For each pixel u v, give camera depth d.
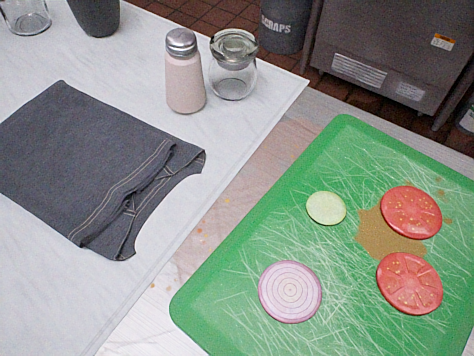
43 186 0.465
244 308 0.388
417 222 0.445
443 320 0.388
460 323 0.387
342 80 1.967
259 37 2.093
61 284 0.407
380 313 0.390
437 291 0.399
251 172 0.500
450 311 0.394
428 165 0.501
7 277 0.409
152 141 0.507
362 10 1.563
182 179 0.487
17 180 0.465
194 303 0.389
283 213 0.452
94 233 0.432
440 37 1.472
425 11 1.439
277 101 0.574
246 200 0.476
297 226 0.443
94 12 0.594
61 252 0.427
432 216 0.450
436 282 0.405
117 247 0.425
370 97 1.904
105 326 0.385
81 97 0.540
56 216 0.435
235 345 0.368
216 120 0.548
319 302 0.390
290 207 0.457
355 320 0.385
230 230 0.452
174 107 0.542
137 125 0.522
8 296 0.398
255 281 0.404
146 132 0.514
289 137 0.537
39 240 0.435
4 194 0.464
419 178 0.488
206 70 0.608
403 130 0.552
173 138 0.510
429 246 0.434
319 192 0.466
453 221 0.454
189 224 0.453
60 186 0.466
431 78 1.602
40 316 0.388
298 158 0.499
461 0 1.352
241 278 0.405
